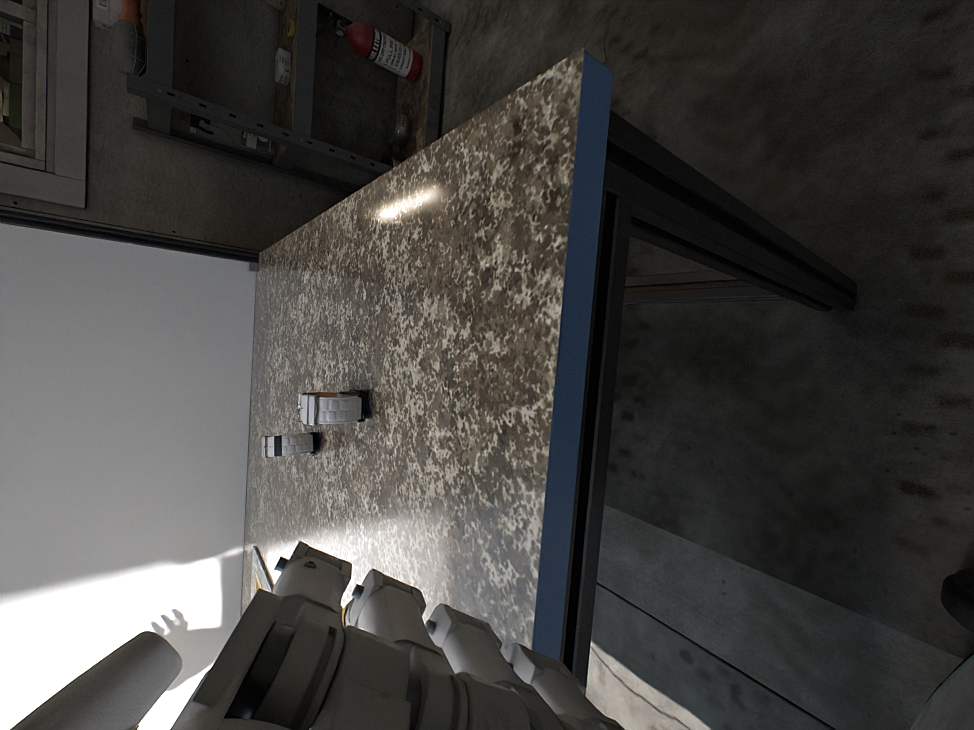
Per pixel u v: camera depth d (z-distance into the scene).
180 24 1.409
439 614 0.104
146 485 0.814
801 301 0.610
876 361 0.659
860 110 0.682
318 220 0.549
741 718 0.795
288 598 0.066
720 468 0.836
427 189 0.324
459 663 0.084
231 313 0.876
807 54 0.740
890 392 0.645
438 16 1.640
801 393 0.734
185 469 0.851
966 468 0.583
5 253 0.672
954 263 0.596
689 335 0.892
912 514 0.623
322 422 0.365
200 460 0.866
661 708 0.919
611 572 1.028
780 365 0.760
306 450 0.499
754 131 0.803
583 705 0.082
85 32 1.261
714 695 0.834
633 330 0.997
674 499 0.908
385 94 1.873
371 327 0.403
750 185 0.807
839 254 0.698
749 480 0.795
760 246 0.424
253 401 0.886
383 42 1.581
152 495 0.821
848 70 0.695
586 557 0.265
